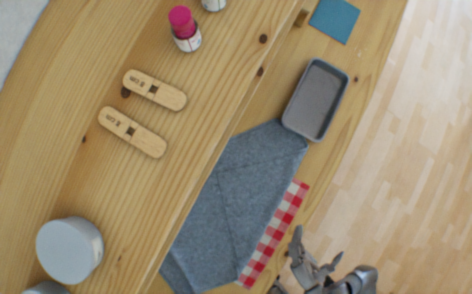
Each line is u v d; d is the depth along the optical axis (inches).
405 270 75.61
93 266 11.68
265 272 40.51
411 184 76.20
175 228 24.98
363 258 75.71
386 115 76.62
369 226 75.92
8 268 13.15
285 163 40.40
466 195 76.14
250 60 13.42
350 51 41.25
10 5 11.11
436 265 75.62
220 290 40.43
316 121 40.92
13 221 13.22
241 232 40.32
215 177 40.48
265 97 41.06
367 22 41.38
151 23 13.46
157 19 13.46
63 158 13.30
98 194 13.27
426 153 76.41
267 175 40.50
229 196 40.43
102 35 13.45
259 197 40.39
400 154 76.39
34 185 13.27
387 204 76.07
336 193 76.12
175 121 13.35
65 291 12.76
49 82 13.39
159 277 40.45
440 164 76.35
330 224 75.93
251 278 40.45
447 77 76.97
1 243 13.18
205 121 13.36
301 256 31.35
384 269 75.63
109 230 13.23
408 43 77.15
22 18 12.47
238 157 40.69
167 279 40.30
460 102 76.81
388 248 75.78
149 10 13.48
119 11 13.48
